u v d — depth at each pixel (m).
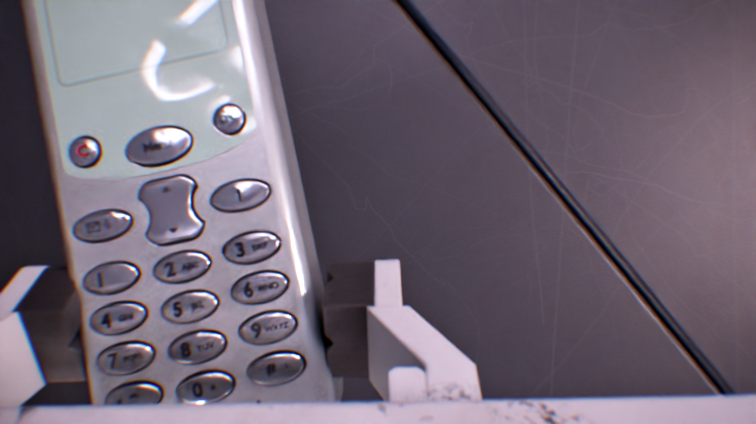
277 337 0.122
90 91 0.127
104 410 0.085
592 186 0.207
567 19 0.207
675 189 0.210
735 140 0.213
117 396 0.122
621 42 0.209
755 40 0.214
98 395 0.123
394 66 0.202
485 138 0.204
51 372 0.125
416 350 0.104
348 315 0.118
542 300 0.205
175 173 0.126
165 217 0.124
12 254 0.190
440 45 0.204
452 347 0.105
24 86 0.191
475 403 0.085
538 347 0.205
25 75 0.191
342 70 0.200
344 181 0.200
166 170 0.126
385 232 0.201
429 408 0.084
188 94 0.127
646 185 0.209
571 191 0.207
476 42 0.204
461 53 0.204
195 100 0.126
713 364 0.211
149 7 0.128
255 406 0.086
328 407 0.085
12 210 0.190
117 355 0.122
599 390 0.207
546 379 0.205
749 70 0.213
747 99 0.213
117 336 0.124
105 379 0.123
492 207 0.204
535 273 0.205
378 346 0.116
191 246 0.124
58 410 0.085
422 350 0.104
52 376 0.125
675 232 0.210
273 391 0.122
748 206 0.213
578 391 0.206
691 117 0.211
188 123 0.126
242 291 0.123
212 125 0.126
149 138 0.125
